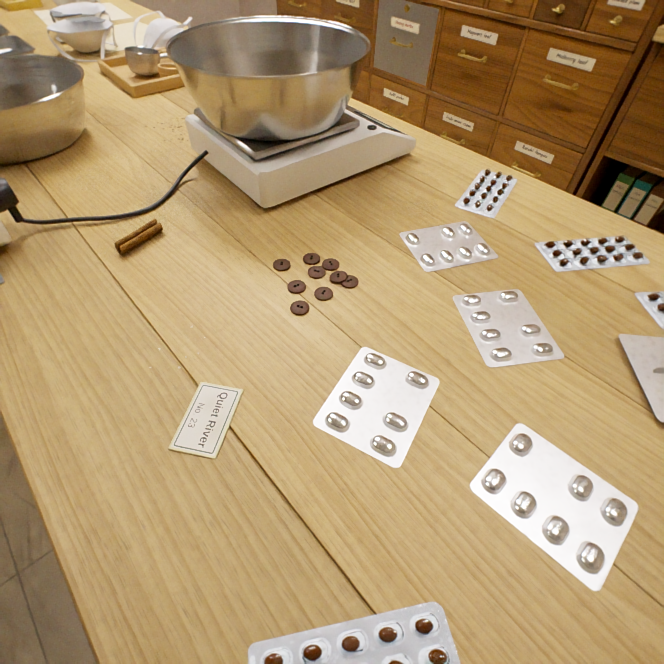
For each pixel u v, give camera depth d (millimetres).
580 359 388
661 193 1478
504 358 383
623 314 428
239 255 483
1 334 400
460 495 304
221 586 264
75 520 289
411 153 657
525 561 276
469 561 275
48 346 391
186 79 478
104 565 271
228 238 505
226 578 267
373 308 429
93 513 292
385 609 257
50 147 621
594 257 488
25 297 433
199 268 467
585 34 1402
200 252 486
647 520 294
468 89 1809
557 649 245
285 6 2393
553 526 285
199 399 352
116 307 425
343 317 420
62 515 291
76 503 297
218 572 269
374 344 397
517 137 1749
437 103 1956
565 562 275
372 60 2120
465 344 399
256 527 287
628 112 1361
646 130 1348
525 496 298
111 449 324
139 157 637
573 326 416
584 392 364
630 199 1560
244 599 259
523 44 1564
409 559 275
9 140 575
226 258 479
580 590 265
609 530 289
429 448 328
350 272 466
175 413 345
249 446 327
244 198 564
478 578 269
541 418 347
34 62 693
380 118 744
